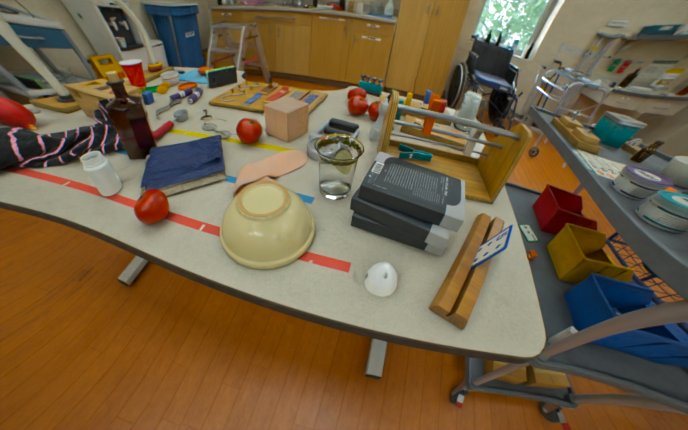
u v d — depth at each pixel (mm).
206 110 713
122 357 812
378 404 844
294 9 2416
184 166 488
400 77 2861
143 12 2256
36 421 685
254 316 1038
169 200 449
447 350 329
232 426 728
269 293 351
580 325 585
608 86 2351
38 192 418
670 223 379
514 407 846
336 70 2862
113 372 774
